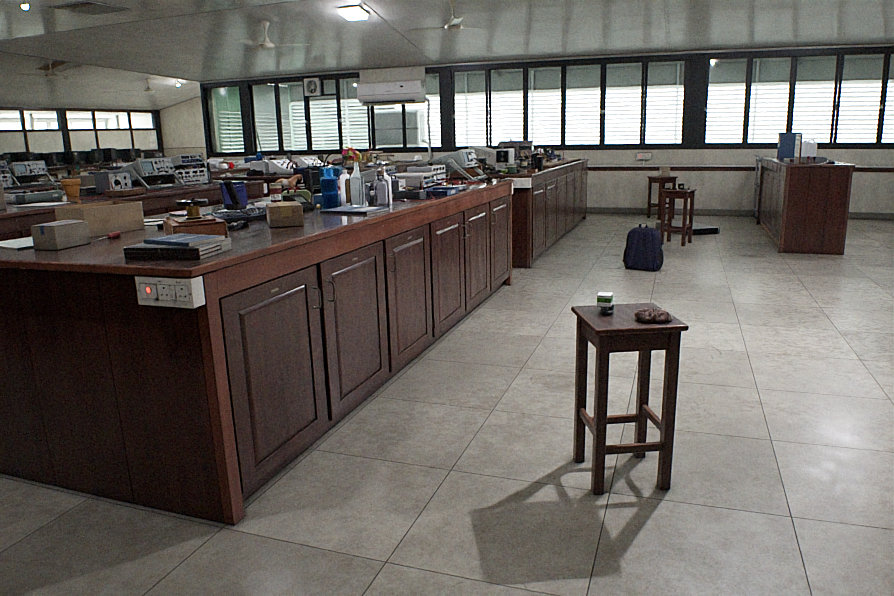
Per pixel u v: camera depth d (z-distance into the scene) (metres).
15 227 3.910
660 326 2.174
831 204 6.585
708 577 1.867
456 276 4.239
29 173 6.793
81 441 2.335
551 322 4.495
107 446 2.294
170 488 2.239
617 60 9.905
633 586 1.842
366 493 2.377
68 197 4.924
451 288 4.159
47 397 2.340
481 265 4.761
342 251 2.794
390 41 9.743
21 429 2.435
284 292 2.397
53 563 1.985
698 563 1.931
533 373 3.542
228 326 2.099
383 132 11.746
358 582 1.892
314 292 2.591
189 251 2.046
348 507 2.288
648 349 2.213
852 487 2.308
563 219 7.905
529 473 2.492
